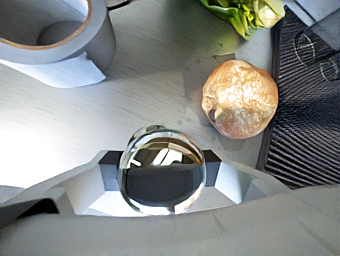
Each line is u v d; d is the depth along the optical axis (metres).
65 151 0.103
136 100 0.125
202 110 0.143
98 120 0.114
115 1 0.123
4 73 0.093
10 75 0.094
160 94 0.132
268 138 0.157
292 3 0.235
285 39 0.198
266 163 0.154
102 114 0.115
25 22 0.092
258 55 0.183
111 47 0.108
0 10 0.081
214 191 0.141
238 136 0.120
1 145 0.089
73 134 0.107
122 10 0.127
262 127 0.110
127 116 0.121
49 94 0.102
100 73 0.104
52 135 0.101
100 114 0.115
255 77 0.092
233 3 0.127
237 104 0.100
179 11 0.148
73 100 0.108
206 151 0.067
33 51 0.065
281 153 0.169
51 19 0.102
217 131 0.147
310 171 0.187
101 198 0.109
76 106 0.109
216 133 0.147
